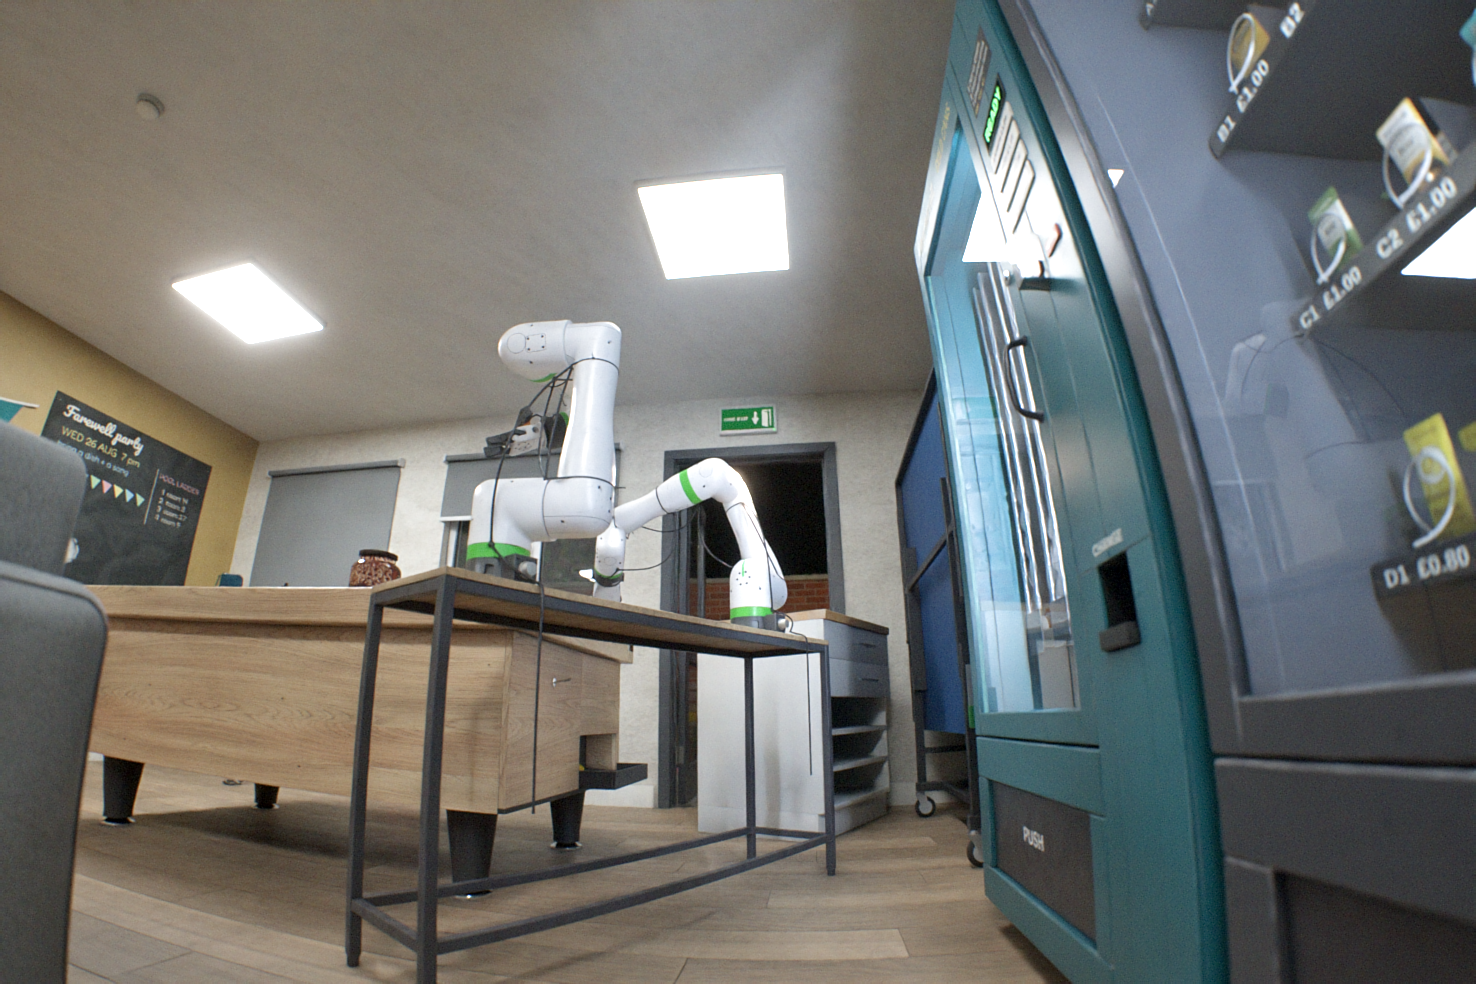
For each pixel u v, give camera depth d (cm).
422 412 409.8
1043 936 89.0
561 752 182.4
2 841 35.8
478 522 124.8
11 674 39.1
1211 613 51.1
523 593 113.5
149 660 166.5
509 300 300.9
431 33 165.0
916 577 279.2
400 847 194.3
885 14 166.6
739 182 230.6
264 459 434.2
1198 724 55.5
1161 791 58.4
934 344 166.4
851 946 118.1
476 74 181.2
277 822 207.5
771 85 192.6
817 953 115.1
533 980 98.8
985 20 94.4
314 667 160.2
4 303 242.3
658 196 236.5
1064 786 85.2
